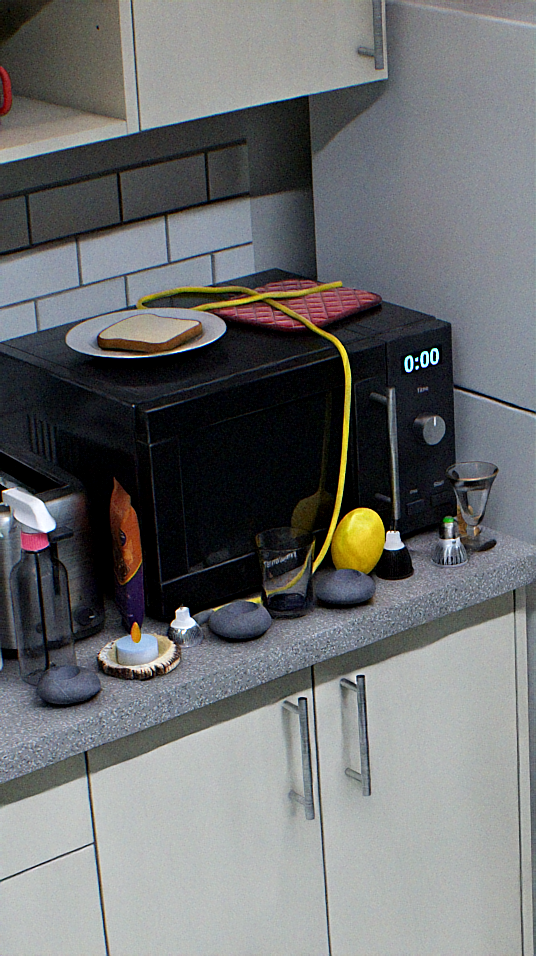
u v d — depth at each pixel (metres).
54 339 3.372
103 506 3.249
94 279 3.546
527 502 3.483
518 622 3.505
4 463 3.270
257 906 3.347
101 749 3.088
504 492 3.513
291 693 3.267
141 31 3.080
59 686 3.018
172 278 3.636
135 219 3.564
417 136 3.408
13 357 3.311
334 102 3.517
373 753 3.400
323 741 3.332
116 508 3.136
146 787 3.155
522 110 3.237
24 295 3.477
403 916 3.539
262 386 3.210
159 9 3.087
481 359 3.458
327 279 3.659
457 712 3.481
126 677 3.101
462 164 3.358
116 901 3.181
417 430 3.396
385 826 3.459
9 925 3.078
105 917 3.178
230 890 3.305
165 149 3.560
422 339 3.364
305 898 3.401
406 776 3.455
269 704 3.248
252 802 3.282
